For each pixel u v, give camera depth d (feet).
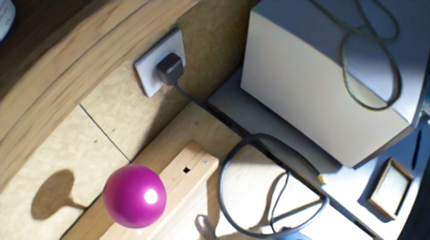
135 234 1.400
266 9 1.386
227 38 1.759
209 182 1.673
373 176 1.842
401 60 1.258
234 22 1.688
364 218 1.713
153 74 1.286
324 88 1.433
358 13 1.401
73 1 0.331
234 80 2.201
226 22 1.604
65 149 1.106
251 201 1.619
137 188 0.950
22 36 0.310
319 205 1.590
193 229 1.554
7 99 0.225
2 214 0.914
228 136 1.795
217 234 1.540
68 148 1.122
